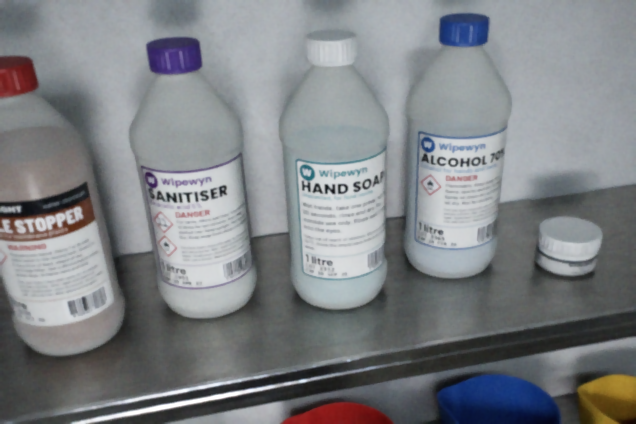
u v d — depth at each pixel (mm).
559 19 704
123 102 642
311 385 542
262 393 534
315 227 573
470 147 584
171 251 576
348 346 572
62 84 622
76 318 554
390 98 703
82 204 522
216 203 556
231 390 525
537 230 736
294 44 653
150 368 555
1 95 478
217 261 581
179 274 586
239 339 585
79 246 531
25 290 535
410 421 945
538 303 618
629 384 868
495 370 935
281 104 679
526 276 657
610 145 796
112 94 636
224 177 551
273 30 642
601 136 787
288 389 538
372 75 686
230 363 557
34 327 555
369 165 551
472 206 614
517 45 707
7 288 546
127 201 691
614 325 589
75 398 528
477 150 586
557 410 779
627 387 871
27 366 563
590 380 989
